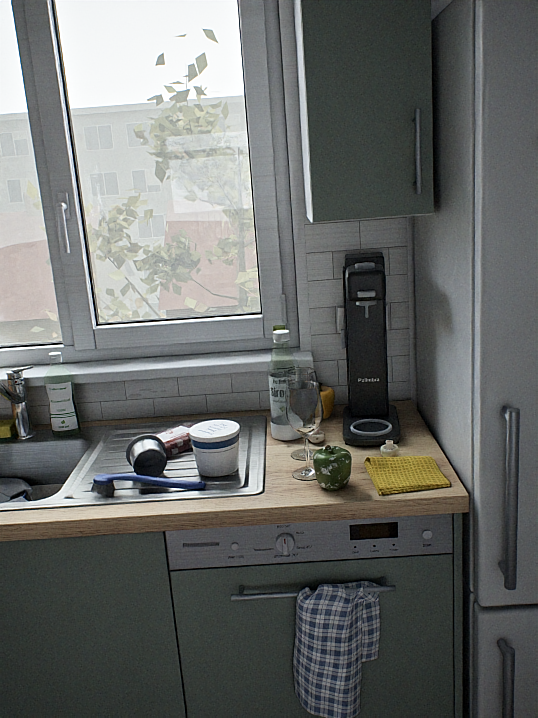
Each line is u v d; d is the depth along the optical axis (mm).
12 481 1859
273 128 1856
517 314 1268
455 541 1470
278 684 1564
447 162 1435
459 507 1406
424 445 1660
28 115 1853
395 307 1922
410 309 1933
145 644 1540
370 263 1636
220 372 1901
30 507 1482
